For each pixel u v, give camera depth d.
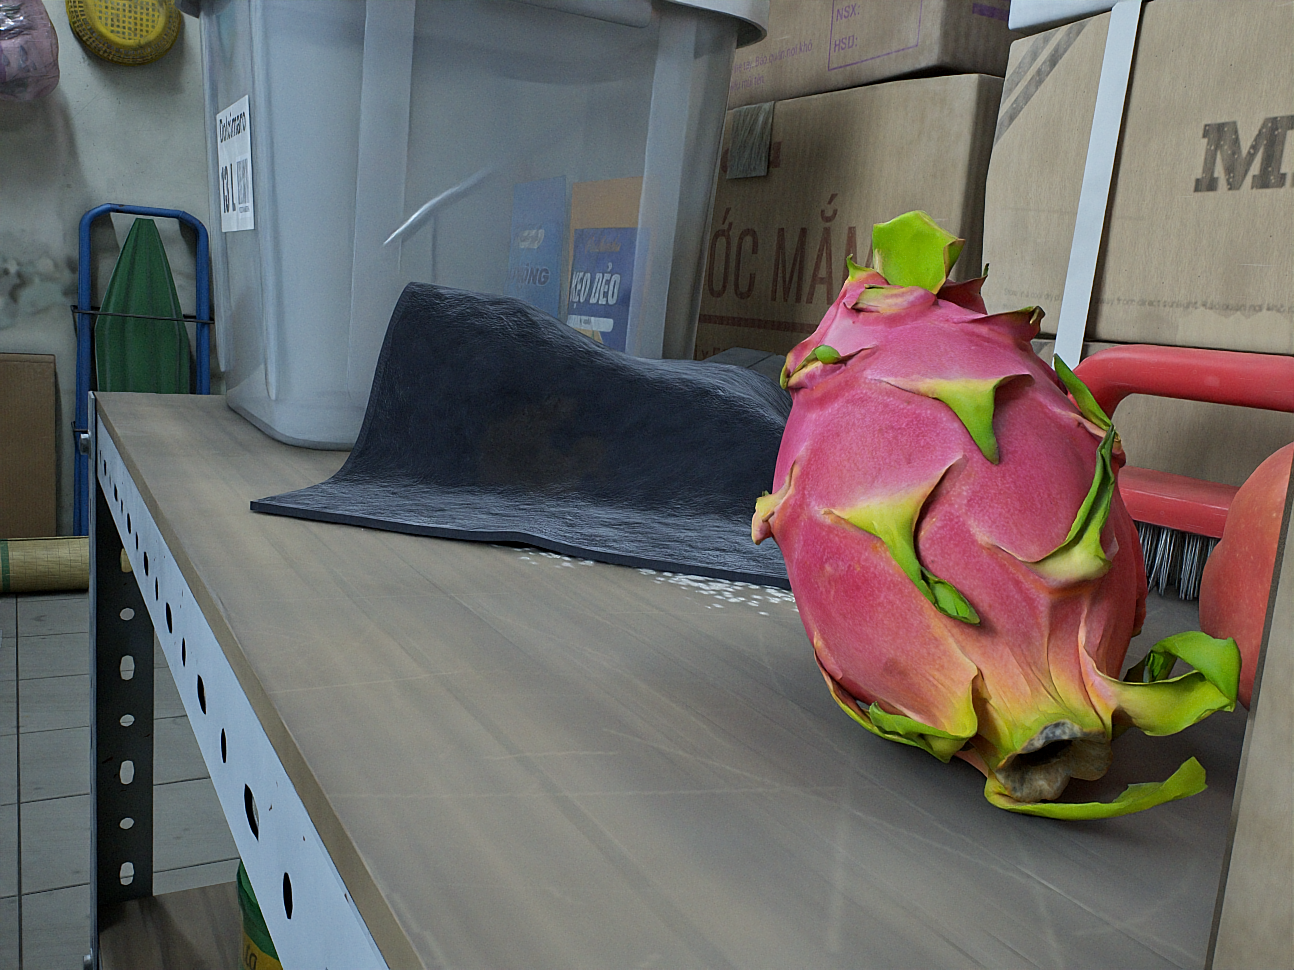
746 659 0.277
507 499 0.440
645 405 0.452
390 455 0.455
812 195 0.721
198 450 0.525
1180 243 0.476
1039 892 0.173
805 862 0.177
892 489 0.207
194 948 0.739
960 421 0.212
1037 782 0.202
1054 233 0.537
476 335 0.449
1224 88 0.458
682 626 0.301
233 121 0.592
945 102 0.627
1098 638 0.200
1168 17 0.481
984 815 0.199
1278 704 0.119
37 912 1.522
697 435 0.448
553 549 0.368
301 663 0.249
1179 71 0.477
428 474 0.450
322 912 0.190
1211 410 0.459
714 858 0.176
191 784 1.932
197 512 0.393
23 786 1.876
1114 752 0.234
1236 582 0.226
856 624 0.212
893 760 0.221
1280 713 0.119
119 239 3.072
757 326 0.772
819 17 0.722
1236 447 0.450
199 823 1.798
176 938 0.748
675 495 0.441
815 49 0.727
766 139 0.763
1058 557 0.196
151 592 0.425
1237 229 0.454
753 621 0.311
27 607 2.824
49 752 2.011
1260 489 0.224
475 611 0.300
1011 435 0.210
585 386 0.452
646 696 0.246
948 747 0.192
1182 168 0.474
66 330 3.049
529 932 0.152
